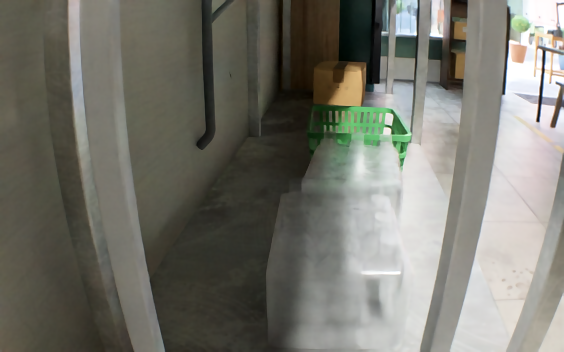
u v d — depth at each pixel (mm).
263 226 869
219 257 760
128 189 312
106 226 313
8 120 368
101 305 480
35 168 425
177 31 834
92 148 290
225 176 1116
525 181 1554
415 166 1195
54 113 393
